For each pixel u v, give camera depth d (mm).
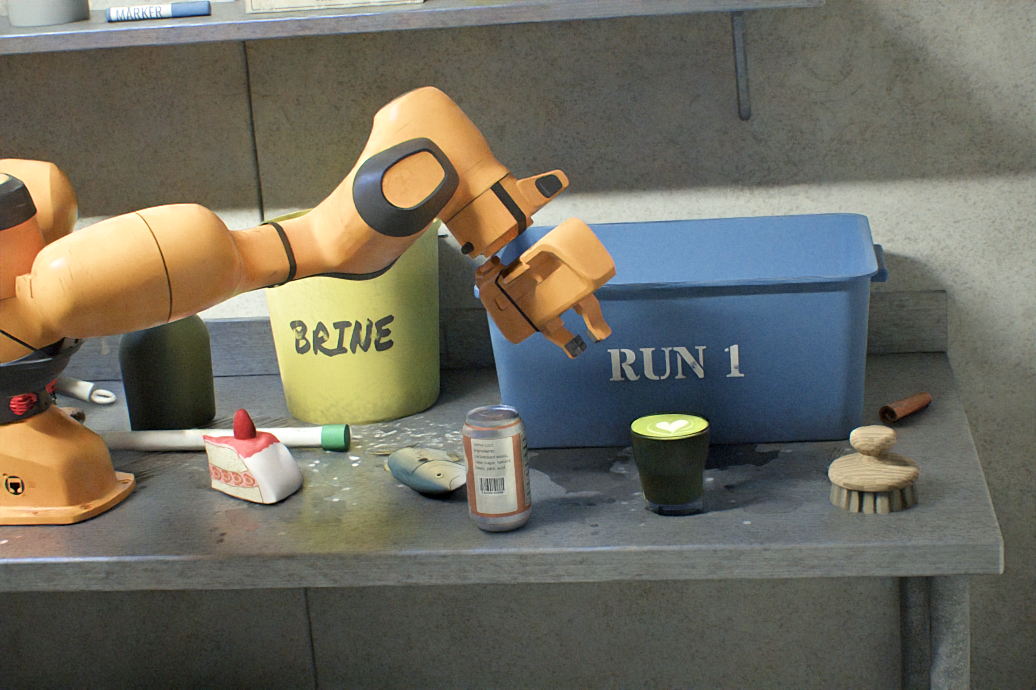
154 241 1776
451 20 2225
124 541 2054
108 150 2575
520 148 2503
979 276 2474
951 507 1971
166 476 2247
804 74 2429
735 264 2436
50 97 2564
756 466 2131
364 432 2350
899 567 1903
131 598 2765
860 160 2451
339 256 1980
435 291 2405
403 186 1895
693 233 2434
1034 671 2621
